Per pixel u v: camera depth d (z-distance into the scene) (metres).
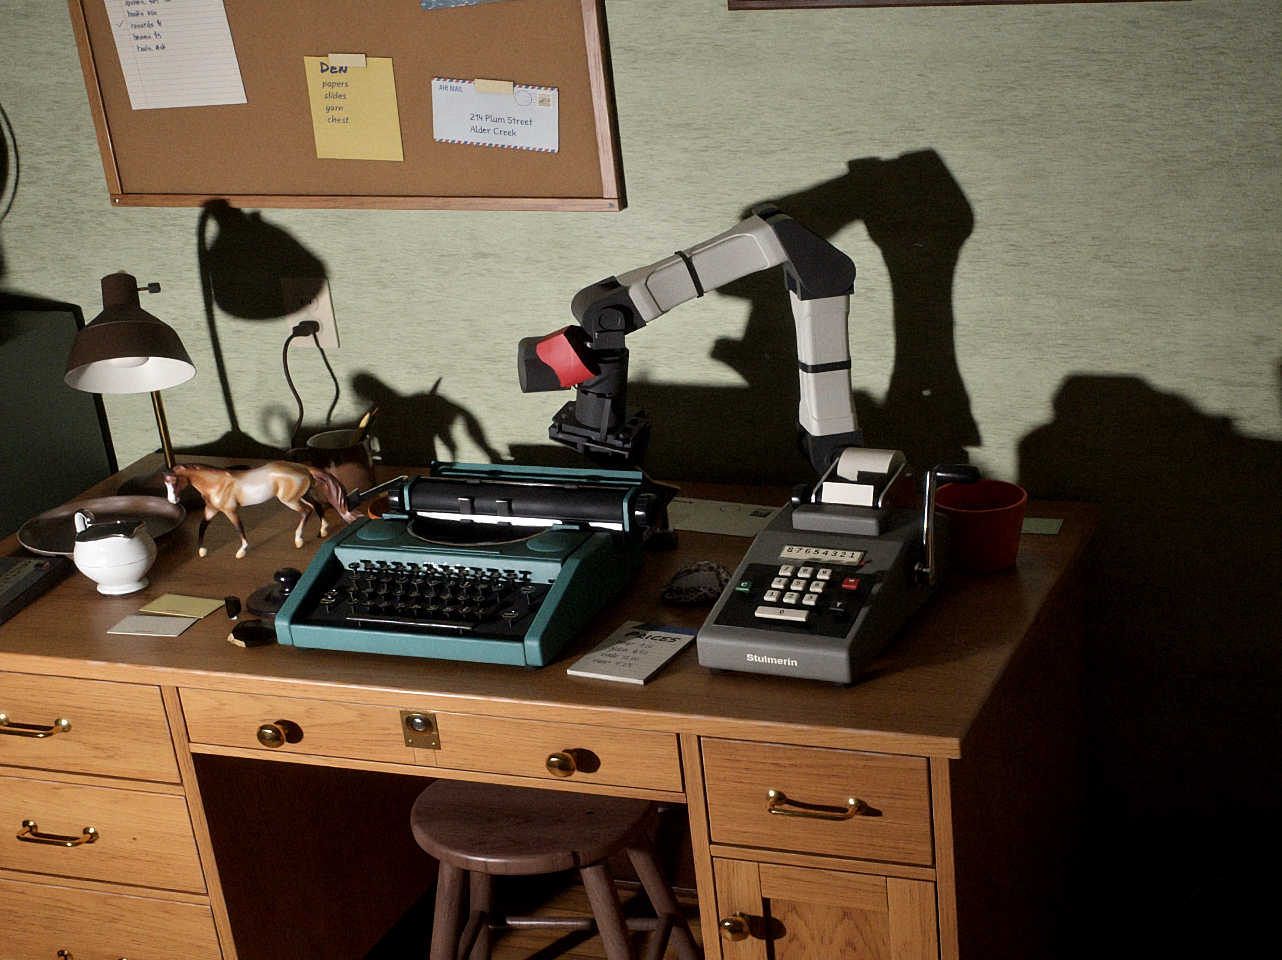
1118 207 2.691
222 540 2.956
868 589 2.442
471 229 2.995
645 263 2.934
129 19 3.006
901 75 2.705
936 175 2.748
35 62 3.100
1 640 2.700
